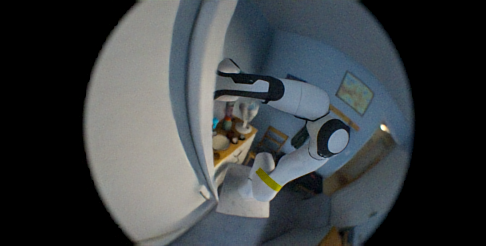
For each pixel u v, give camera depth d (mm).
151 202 71
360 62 350
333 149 149
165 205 113
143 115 51
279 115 1348
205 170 189
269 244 436
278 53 972
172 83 68
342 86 655
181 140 116
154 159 78
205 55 54
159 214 90
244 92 202
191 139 136
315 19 297
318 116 215
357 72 446
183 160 137
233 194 498
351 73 503
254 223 766
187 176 167
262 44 895
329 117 185
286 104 216
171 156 107
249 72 1074
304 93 192
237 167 697
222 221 707
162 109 71
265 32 768
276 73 1121
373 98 381
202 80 67
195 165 179
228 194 489
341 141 133
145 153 62
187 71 75
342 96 699
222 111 1079
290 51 872
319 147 187
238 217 812
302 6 221
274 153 1432
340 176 1724
